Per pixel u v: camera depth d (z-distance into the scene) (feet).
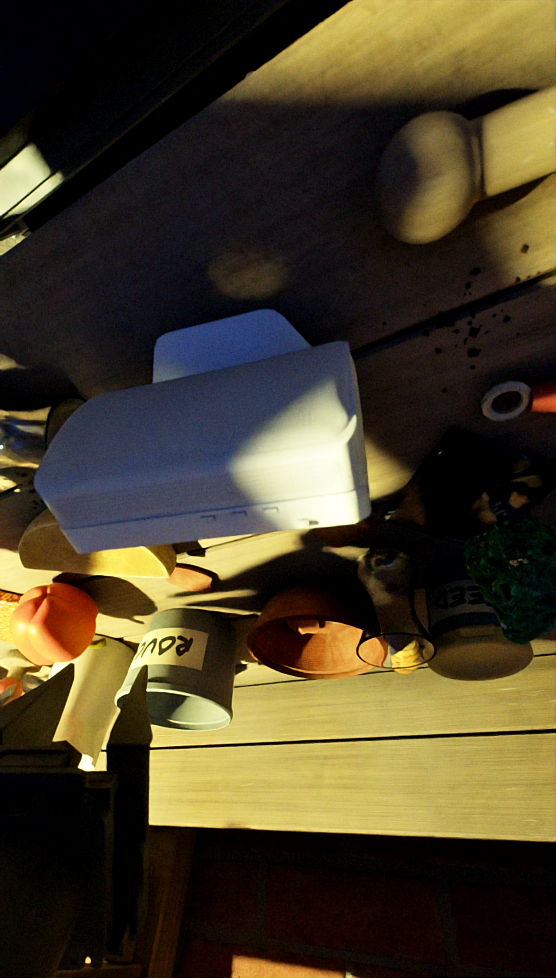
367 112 0.534
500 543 0.808
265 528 0.559
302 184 0.593
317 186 0.593
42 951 0.477
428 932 1.385
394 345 0.750
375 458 0.939
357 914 1.492
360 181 0.585
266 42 2.359
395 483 0.988
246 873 1.729
